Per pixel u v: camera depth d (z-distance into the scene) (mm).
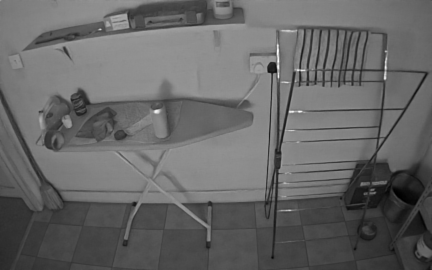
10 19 1279
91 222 2036
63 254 1824
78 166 1955
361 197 1852
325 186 1991
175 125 1388
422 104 1546
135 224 2013
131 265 1766
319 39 1272
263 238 1864
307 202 2047
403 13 1215
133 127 1394
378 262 1610
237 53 1419
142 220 2037
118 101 1611
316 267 1661
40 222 2036
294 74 988
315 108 1604
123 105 1555
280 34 1347
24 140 1822
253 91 1552
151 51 1421
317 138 1739
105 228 1993
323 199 2051
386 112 1599
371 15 1246
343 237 1794
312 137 1735
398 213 1733
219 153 1834
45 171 2010
